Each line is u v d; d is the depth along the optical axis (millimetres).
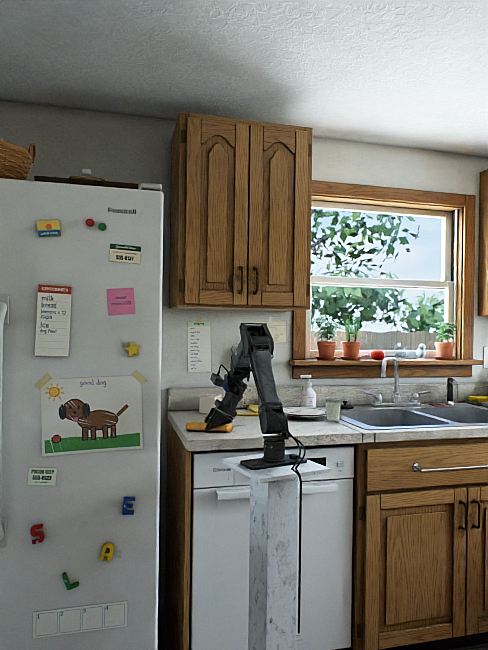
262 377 1541
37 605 1452
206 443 1710
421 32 1635
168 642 2098
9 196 1427
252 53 1762
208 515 1753
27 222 1439
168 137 2301
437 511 1961
